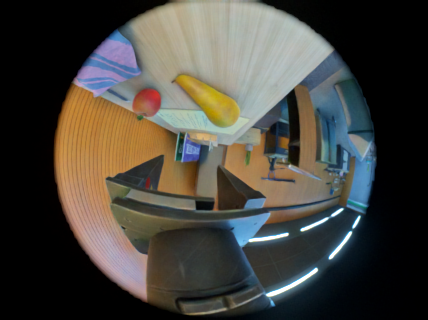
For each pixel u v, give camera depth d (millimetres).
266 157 2079
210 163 1100
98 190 135
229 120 153
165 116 291
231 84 124
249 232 56
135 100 112
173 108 234
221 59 76
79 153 71
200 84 111
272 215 2079
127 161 278
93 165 124
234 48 57
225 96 138
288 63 52
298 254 743
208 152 1134
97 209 113
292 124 994
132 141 293
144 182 61
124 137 248
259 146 2085
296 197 2038
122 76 61
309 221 1685
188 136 523
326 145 793
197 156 829
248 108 192
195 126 400
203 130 470
